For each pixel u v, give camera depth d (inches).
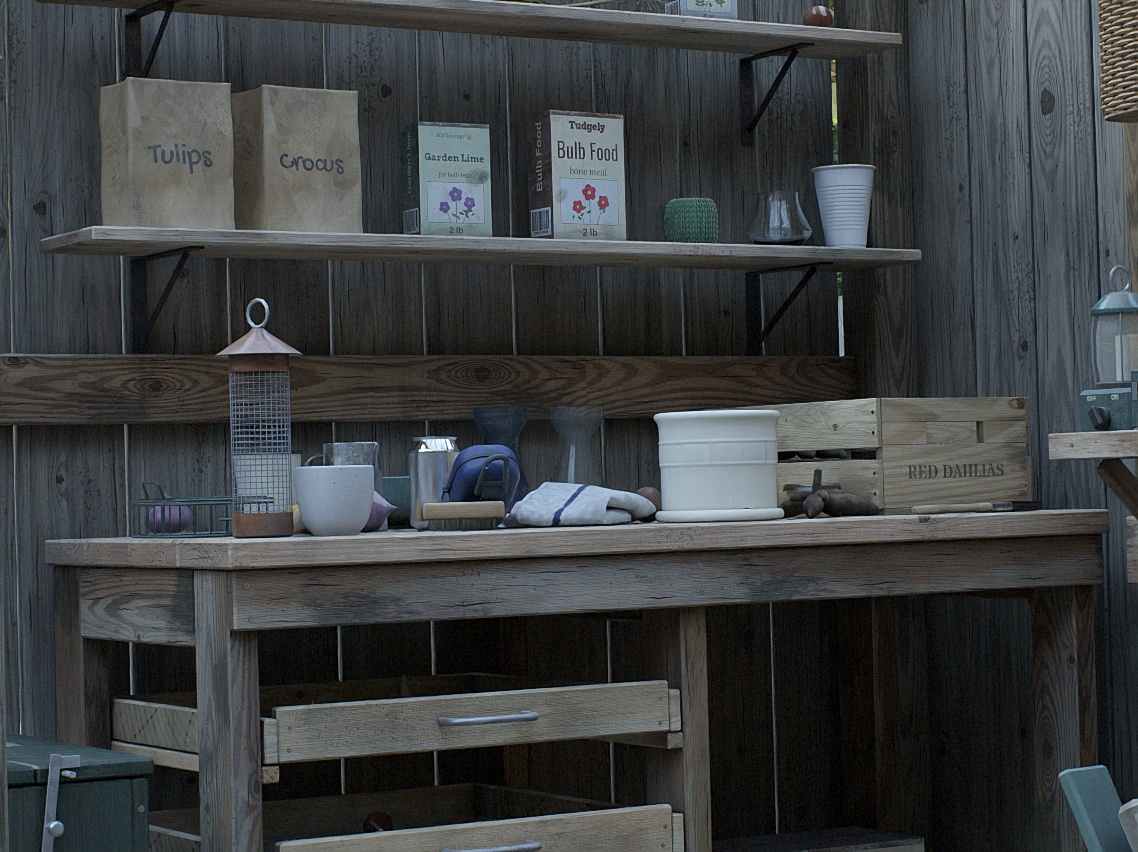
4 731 88.43
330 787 146.49
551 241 144.68
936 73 161.78
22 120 138.68
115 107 136.59
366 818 138.07
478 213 145.93
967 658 159.99
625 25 149.32
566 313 155.18
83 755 122.01
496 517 127.03
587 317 155.90
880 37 158.10
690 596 131.03
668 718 131.08
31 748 126.16
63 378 137.83
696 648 132.04
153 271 142.16
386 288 149.24
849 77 164.29
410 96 150.41
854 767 160.80
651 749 133.96
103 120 137.33
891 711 159.65
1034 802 155.13
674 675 132.18
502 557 125.36
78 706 134.18
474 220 145.80
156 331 142.14
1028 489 148.83
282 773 145.05
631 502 134.01
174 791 141.81
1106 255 149.64
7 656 137.36
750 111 162.16
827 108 165.26
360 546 121.51
